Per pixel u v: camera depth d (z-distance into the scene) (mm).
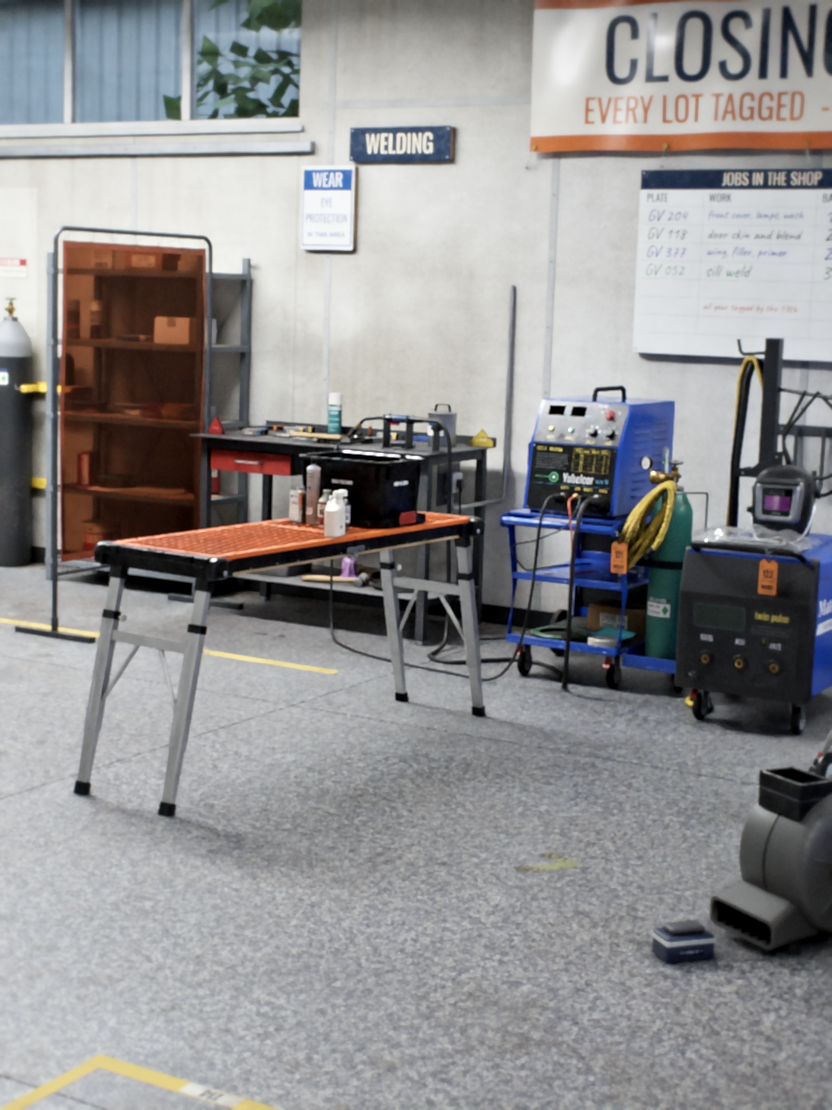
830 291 7567
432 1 8421
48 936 4307
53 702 6705
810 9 7476
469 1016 3908
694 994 4073
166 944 4279
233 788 5630
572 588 6965
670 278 7922
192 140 9201
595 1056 3722
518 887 4772
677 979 4159
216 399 9299
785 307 7673
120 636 5503
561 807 5534
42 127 9859
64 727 6334
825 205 7539
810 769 5565
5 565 9823
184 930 4376
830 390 7658
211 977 4083
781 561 6443
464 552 6489
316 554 5733
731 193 7740
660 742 6388
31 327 9882
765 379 7095
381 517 6090
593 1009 3968
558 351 8284
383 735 6363
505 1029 3845
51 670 7257
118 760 5918
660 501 7105
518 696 7051
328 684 7159
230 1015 3873
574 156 8140
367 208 8719
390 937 4372
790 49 7541
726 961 4283
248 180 9053
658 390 8055
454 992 4040
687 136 7809
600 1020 3909
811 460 7733
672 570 7095
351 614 8726
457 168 8448
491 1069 3644
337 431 8689
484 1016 3911
